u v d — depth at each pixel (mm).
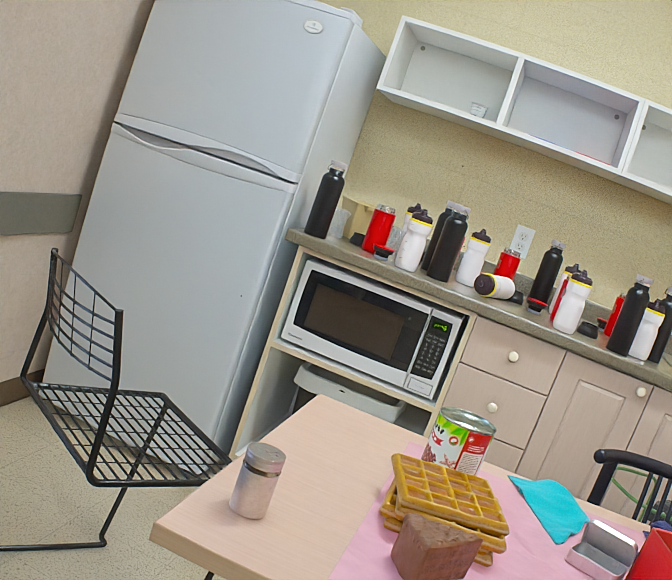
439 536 893
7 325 2393
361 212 2608
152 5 2476
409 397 2308
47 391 2588
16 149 2103
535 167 2724
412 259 2294
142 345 2443
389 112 2845
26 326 2508
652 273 2647
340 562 889
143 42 2368
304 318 2394
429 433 2302
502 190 2765
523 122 2709
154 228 2392
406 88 2809
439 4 2752
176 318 2405
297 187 2333
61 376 2558
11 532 1837
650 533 1041
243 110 2280
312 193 2519
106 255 2457
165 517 855
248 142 2289
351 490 1110
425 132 2818
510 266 2544
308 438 1257
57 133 2270
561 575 1034
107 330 2476
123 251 2434
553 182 2713
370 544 959
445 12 2750
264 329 2586
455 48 2667
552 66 2377
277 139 2273
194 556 826
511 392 2225
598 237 2689
